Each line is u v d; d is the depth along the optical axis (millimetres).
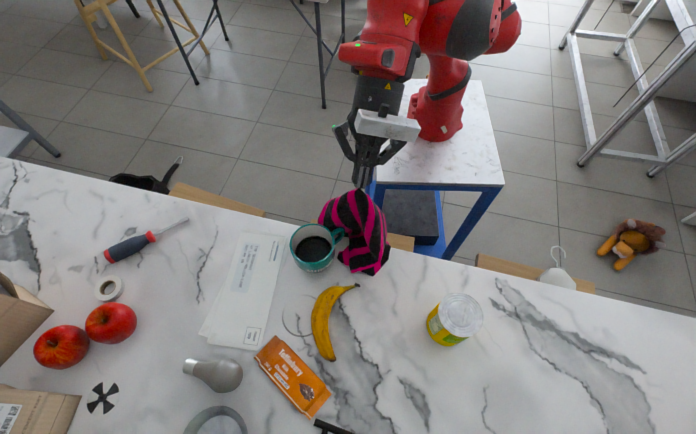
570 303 691
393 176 1026
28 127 1843
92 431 589
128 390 619
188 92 2310
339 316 681
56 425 563
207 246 756
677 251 1737
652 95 1530
